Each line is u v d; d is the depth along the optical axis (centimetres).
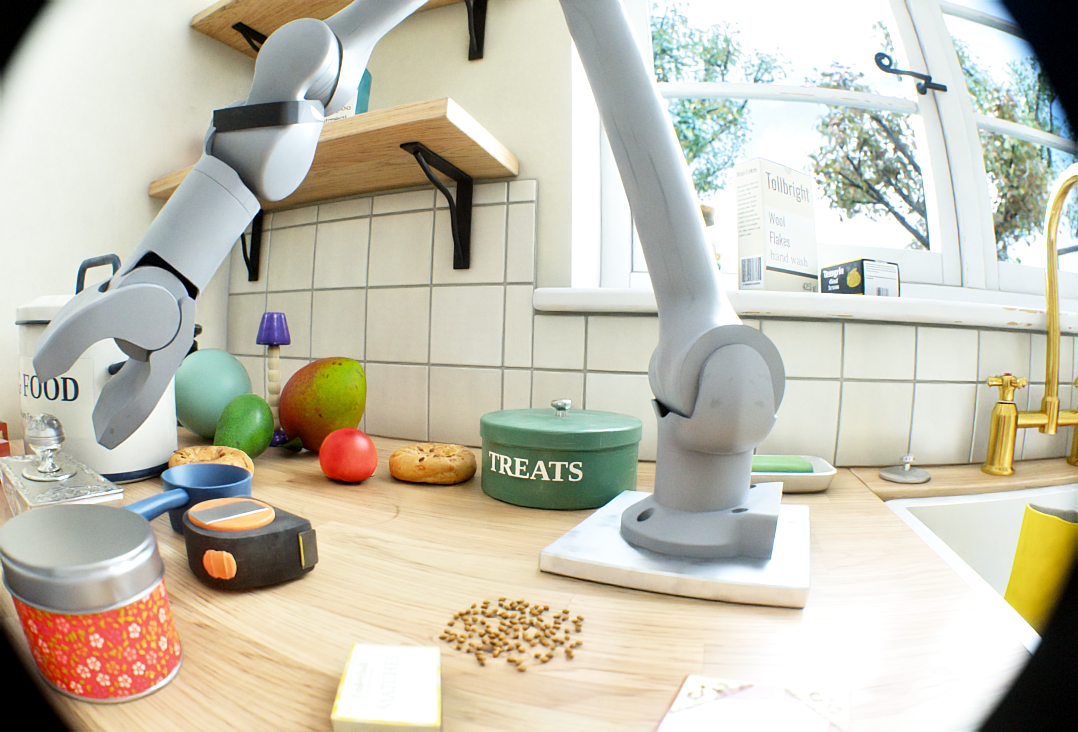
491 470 46.6
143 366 31.0
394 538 35.2
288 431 57.7
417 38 72.3
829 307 52.6
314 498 42.7
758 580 24.9
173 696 13.6
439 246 70.0
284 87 31.7
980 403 47.5
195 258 31.2
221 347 82.8
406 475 49.7
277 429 63.1
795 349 56.1
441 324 69.9
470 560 32.2
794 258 60.8
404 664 17.5
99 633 11.9
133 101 57.7
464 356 68.9
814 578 26.9
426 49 71.8
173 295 30.9
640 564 28.4
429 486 49.5
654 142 31.5
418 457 50.1
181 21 62.0
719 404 27.6
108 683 11.6
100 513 16.9
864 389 53.3
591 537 33.1
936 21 61.5
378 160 59.8
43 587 10.7
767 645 20.3
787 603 23.7
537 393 65.9
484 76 68.8
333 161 59.1
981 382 47.7
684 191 31.7
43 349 23.4
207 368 58.2
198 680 15.2
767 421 27.9
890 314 50.2
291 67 31.3
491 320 67.7
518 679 19.1
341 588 26.5
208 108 73.2
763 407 27.6
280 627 21.1
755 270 60.3
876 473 50.2
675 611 25.0
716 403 27.7
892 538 30.9
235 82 77.9
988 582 35.8
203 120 72.7
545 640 22.0
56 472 26.2
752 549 28.2
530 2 66.5
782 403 56.6
